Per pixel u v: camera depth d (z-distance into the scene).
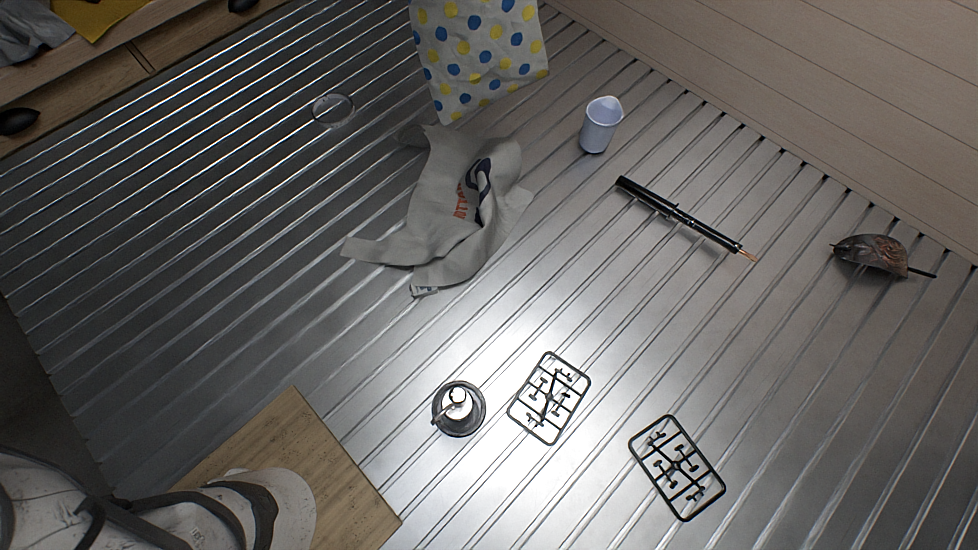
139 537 0.303
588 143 0.819
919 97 0.646
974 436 0.625
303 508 0.559
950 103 0.625
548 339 0.690
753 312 0.714
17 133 1.012
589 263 0.746
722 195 0.802
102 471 0.615
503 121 0.882
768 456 0.627
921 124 0.665
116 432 0.637
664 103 0.899
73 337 0.699
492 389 0.658
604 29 0.966
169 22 1.081
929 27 0.589
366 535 0.569
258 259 0.755
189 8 1.045
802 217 0.781
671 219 0.782
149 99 0.916
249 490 0.478
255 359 0.681
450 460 0.618
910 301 0.712
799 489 0.599
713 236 0.734
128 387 0.664
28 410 1.461
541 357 0.672
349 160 0.848
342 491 0.591
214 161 0.846
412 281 0.735
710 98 0.890
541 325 0.702
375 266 0.747
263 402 0.653
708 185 0.812
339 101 0.909
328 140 0.865
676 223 0.778
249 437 0.621
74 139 0.872
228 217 0.791
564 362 0.669
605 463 0.614
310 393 0.668
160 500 0.382
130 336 0.698
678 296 0.719
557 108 0.896
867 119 0.713
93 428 0.640
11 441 1.420
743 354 0.678
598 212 0.789
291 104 0.907
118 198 0.811
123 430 0.638
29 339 0.698
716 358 0.685
